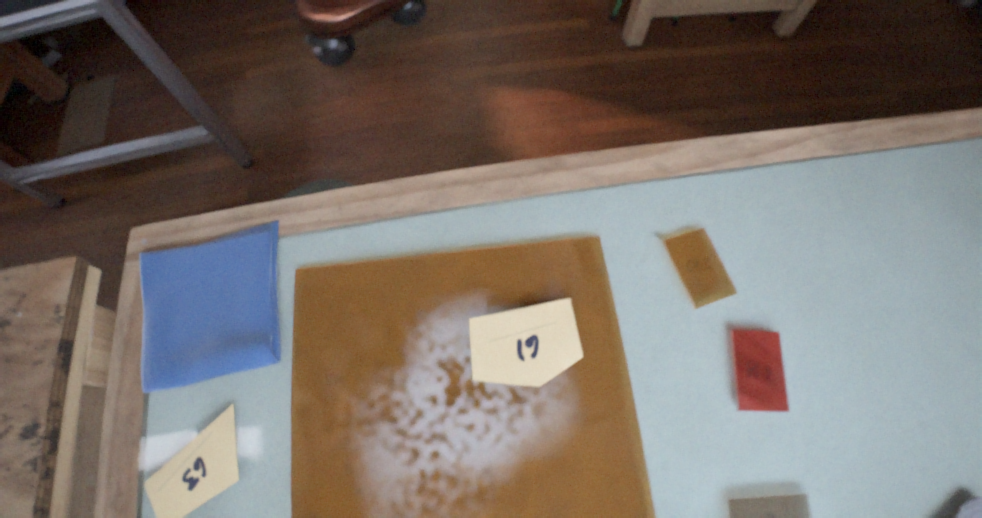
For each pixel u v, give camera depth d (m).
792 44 1.691
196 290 0.402
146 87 1.684
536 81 1.611
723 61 1.648
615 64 1.642
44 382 0.355
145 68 1.731
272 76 1.669
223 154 1.525
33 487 0.319
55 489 0.338
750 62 1.647
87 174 1.518
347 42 1.558
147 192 1.473
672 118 1.534
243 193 1.455
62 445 0.354
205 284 0.405
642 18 1.550
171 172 1.503
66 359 0.375
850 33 1.723
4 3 0.766
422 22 1.760
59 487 0.342
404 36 1.729
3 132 1.629
